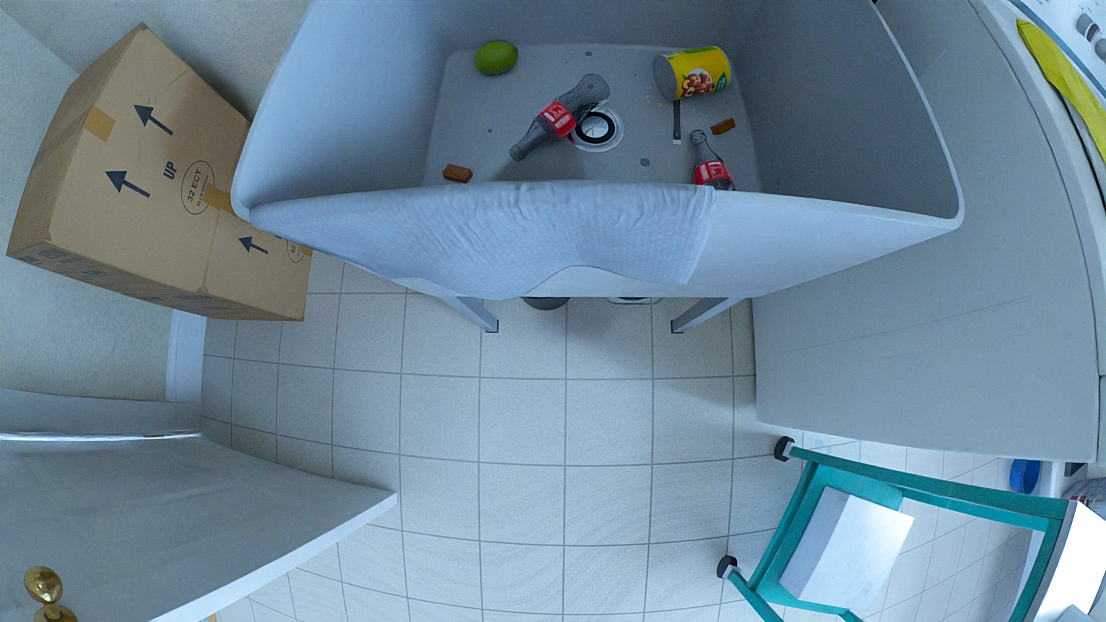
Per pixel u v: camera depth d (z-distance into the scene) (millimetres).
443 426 1008
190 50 547
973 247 306
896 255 461
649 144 550
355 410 1022
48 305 437
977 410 288
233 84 710
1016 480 790
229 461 861
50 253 307
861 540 607
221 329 1087
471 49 600
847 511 626
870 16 248
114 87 338
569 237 263
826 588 589
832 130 354
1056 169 164
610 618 877
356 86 353
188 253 618
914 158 240
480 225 220
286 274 995
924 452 917
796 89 411
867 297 536
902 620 774
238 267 790
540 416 1007
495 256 258
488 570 920
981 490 293
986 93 238
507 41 589
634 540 928
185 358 981
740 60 551
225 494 637
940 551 822
